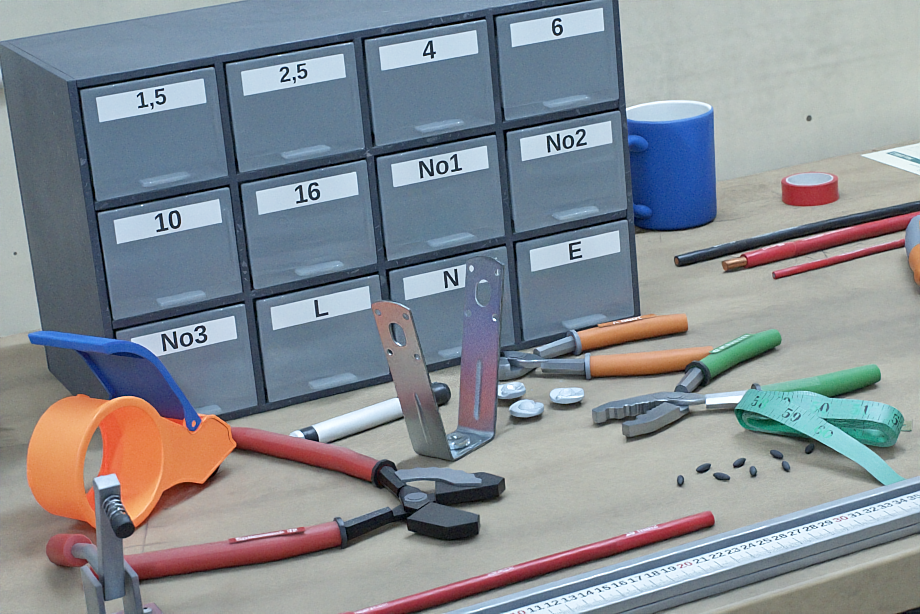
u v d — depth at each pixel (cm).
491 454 136.4
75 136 137.5
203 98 140.0
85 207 138.9
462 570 120.1
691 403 139.2
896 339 149.9
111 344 126.5
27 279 173.3
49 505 128.4
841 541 116.9
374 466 132.3
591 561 119.6
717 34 195.0
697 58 194.7
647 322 154.3
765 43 197.4
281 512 130.5
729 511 124.4
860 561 116.3
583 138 152.6
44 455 127.0
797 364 147.0
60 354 155.7
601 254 155.5
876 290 160.7
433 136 148.1
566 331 156.5
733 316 158.1
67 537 121.2
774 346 149.6
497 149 150.5
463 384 139.9
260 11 155.0
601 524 124.4
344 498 131.7
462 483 128.6
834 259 167.5
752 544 116.6
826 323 154.6
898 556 116.7
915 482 122.6
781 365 147.1
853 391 141.0
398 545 124.2
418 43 145.4
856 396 140.1
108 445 133.3
